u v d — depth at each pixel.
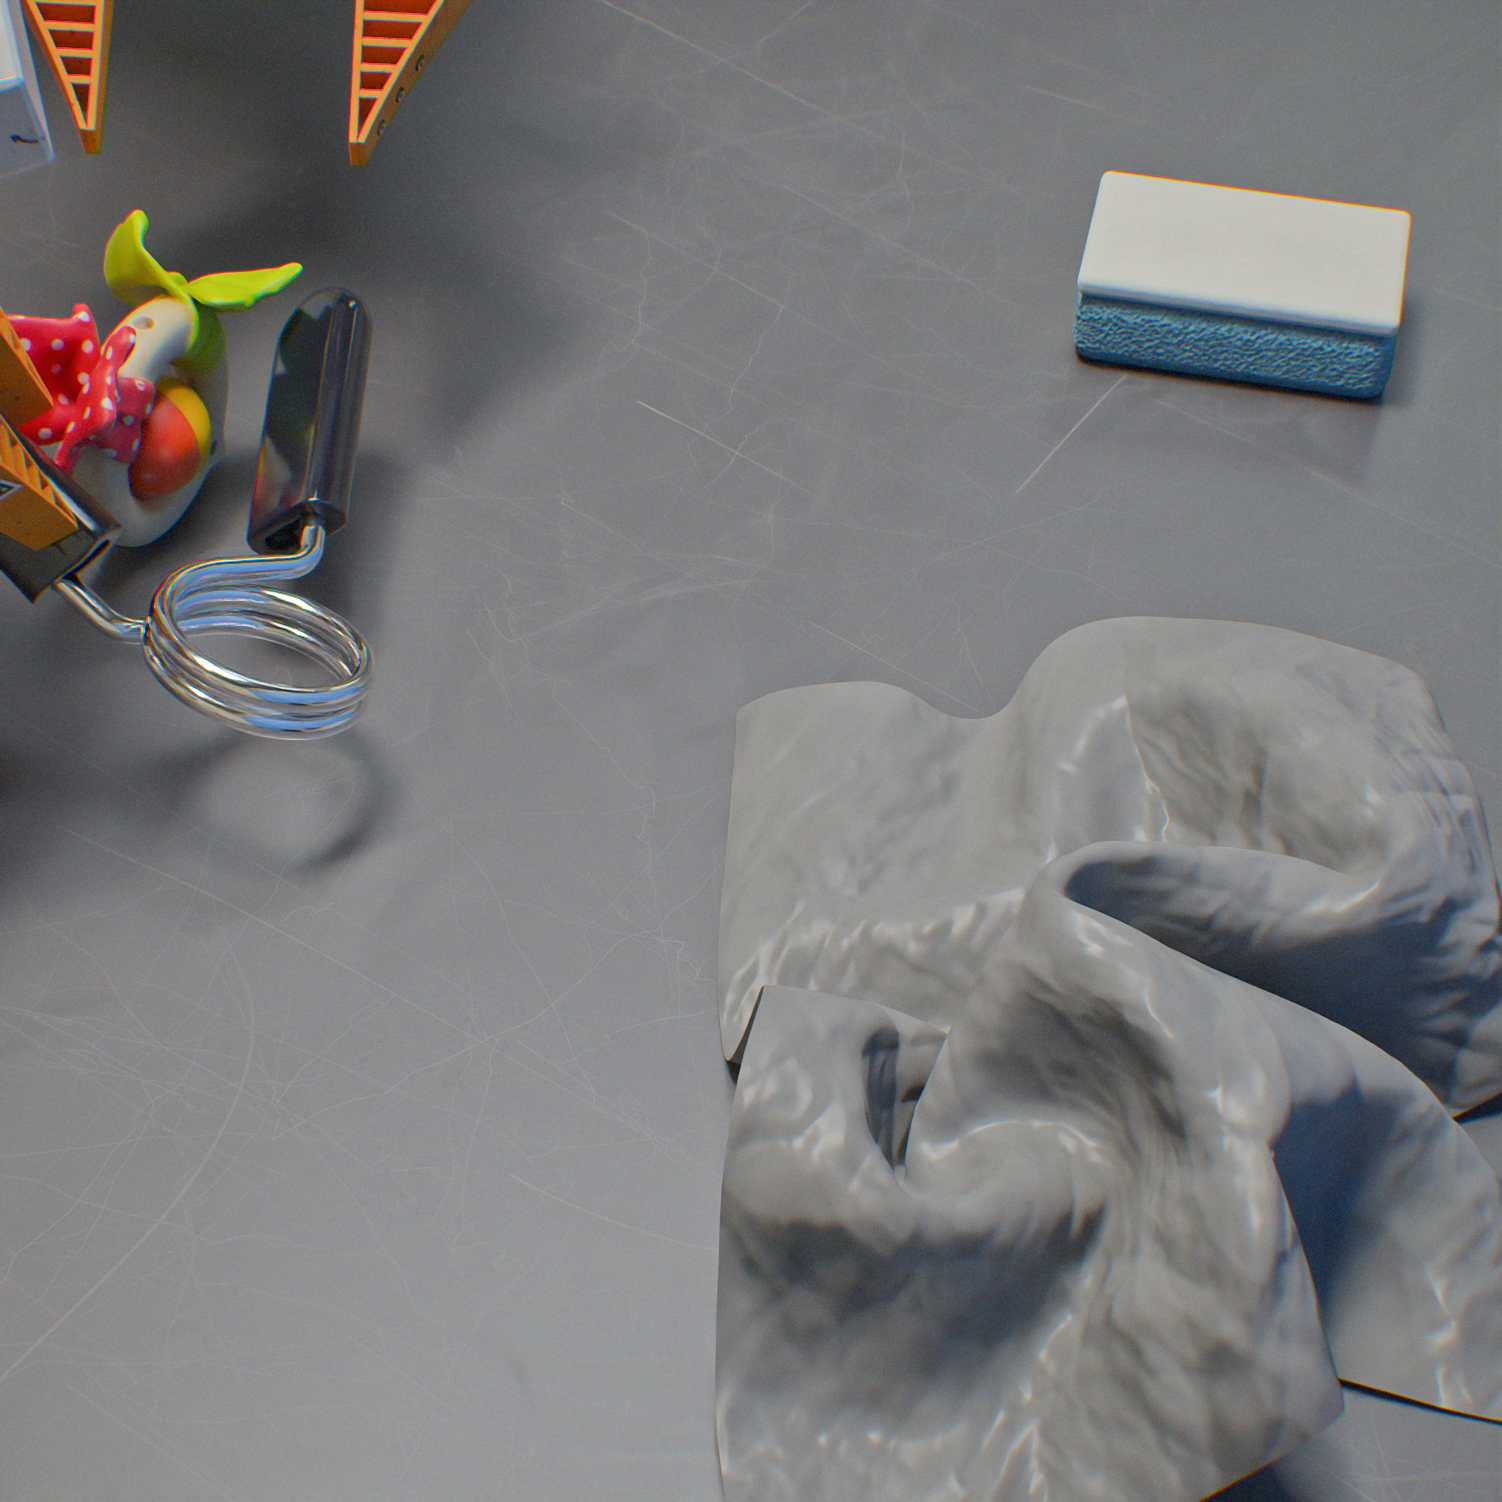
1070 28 1.224
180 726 0.936
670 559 0.996
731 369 1.066
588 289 1.095
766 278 1.103
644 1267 0.802
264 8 1.216
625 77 1.190
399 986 0.867
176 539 0.996
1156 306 1.055
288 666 0.956
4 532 0.870
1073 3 1.237
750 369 1.066
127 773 0.922
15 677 0.949
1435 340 1.089
